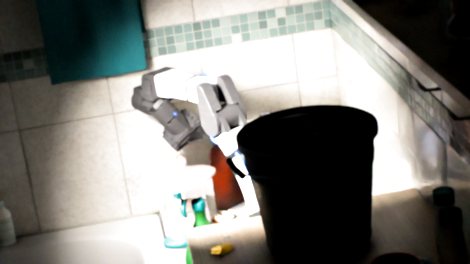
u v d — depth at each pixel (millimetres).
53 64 2877
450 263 1888
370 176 2115
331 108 2246
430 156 2262
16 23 2911
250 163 2098
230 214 2934
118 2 2845
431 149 2246
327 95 3091
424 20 1767
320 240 2095
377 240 2189
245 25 2997
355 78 2845
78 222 3108
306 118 2257
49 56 2868
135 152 3066
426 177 2322
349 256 2128
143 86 2783
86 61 2893
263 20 3000
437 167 2225
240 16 2987
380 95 2603
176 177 2823
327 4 3009
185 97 2682
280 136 2256
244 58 3025
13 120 2991
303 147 2270
